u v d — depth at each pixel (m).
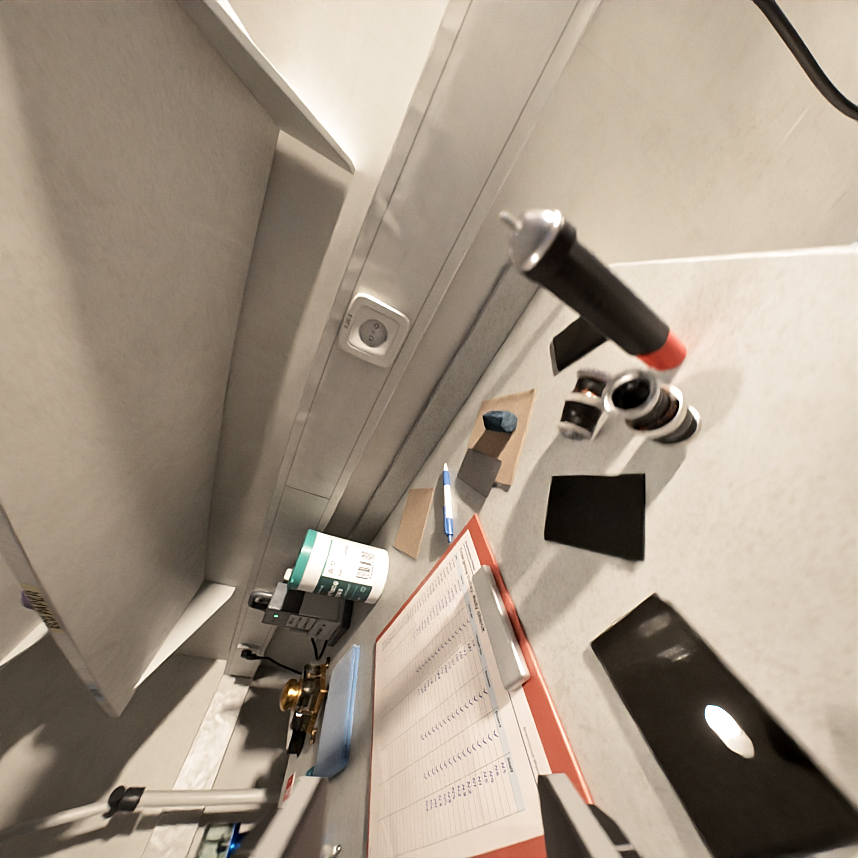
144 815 0.694
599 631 0.140
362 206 0.322
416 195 0.275
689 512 0.125
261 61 0.163
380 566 0.466
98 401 0.208
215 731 0.869
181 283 0.244
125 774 0.733
